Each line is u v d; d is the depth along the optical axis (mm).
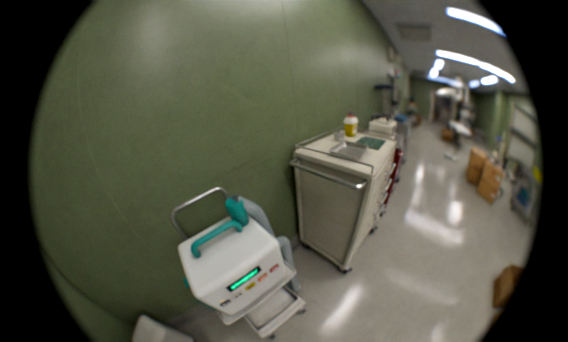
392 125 1106
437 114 9128
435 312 411
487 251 448
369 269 988
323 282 981
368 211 704
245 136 681
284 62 683
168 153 464
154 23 226
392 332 464
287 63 697
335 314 729
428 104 6120
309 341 577
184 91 434
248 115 657
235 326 688
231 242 414
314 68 841
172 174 494
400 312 574
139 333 230
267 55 606
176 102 428
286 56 677
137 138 362
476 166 1282
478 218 849
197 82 455
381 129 1159
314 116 977
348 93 1219
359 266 1038
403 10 859
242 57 533
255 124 697
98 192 268
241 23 453
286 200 1030
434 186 1677
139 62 268
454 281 518
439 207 1311
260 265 385
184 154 511
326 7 709
